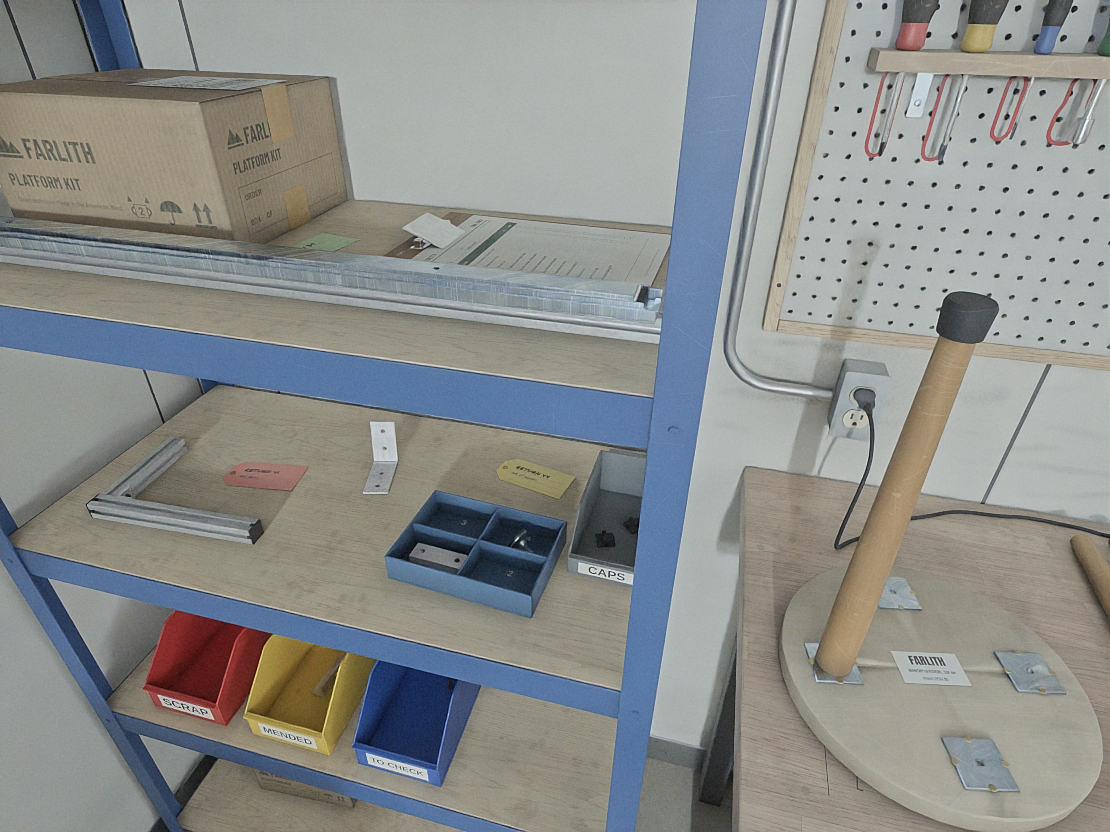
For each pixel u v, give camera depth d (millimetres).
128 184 744
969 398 915
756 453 1049
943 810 591
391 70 881
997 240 780
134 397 1145
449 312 625
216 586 834
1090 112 663
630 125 841
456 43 842
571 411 535
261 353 588
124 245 671
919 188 772
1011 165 737
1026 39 677
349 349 572
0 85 761
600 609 809
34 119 728
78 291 674
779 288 872
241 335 593
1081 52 671
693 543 1182
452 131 903
